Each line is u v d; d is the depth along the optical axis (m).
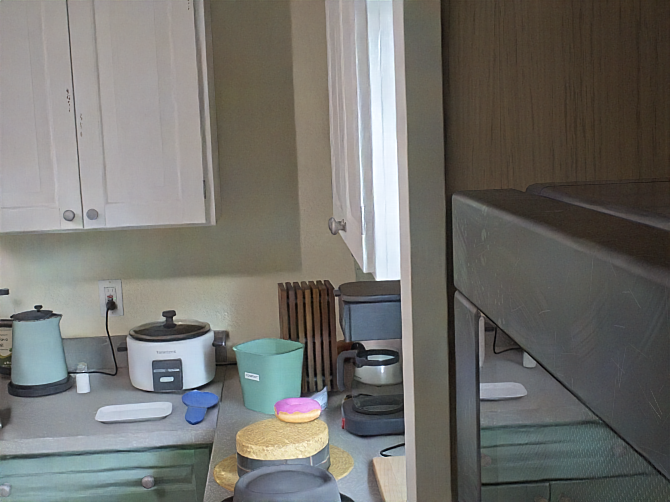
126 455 2.247
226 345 2.840
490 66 0.464
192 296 2.811
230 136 2.752
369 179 1.550
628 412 0.202
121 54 2.385
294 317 2.445
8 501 2.242
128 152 2.422
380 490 1.780
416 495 0.475
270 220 2.796
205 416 2.310
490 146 0.470
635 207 0.281
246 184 2.775
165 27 2.390
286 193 2.788
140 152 2.424
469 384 0.374
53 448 2.195
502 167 0.472
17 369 2.541
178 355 2.480
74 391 2.572
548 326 0.260
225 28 2.707
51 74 2.378
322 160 2.782
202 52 2.417
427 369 0.466
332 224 1.893
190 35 2.390
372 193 1.545
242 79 2.731
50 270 2.768
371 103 1.508
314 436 1.890
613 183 0.375
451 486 0.494
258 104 2.745
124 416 2.312
